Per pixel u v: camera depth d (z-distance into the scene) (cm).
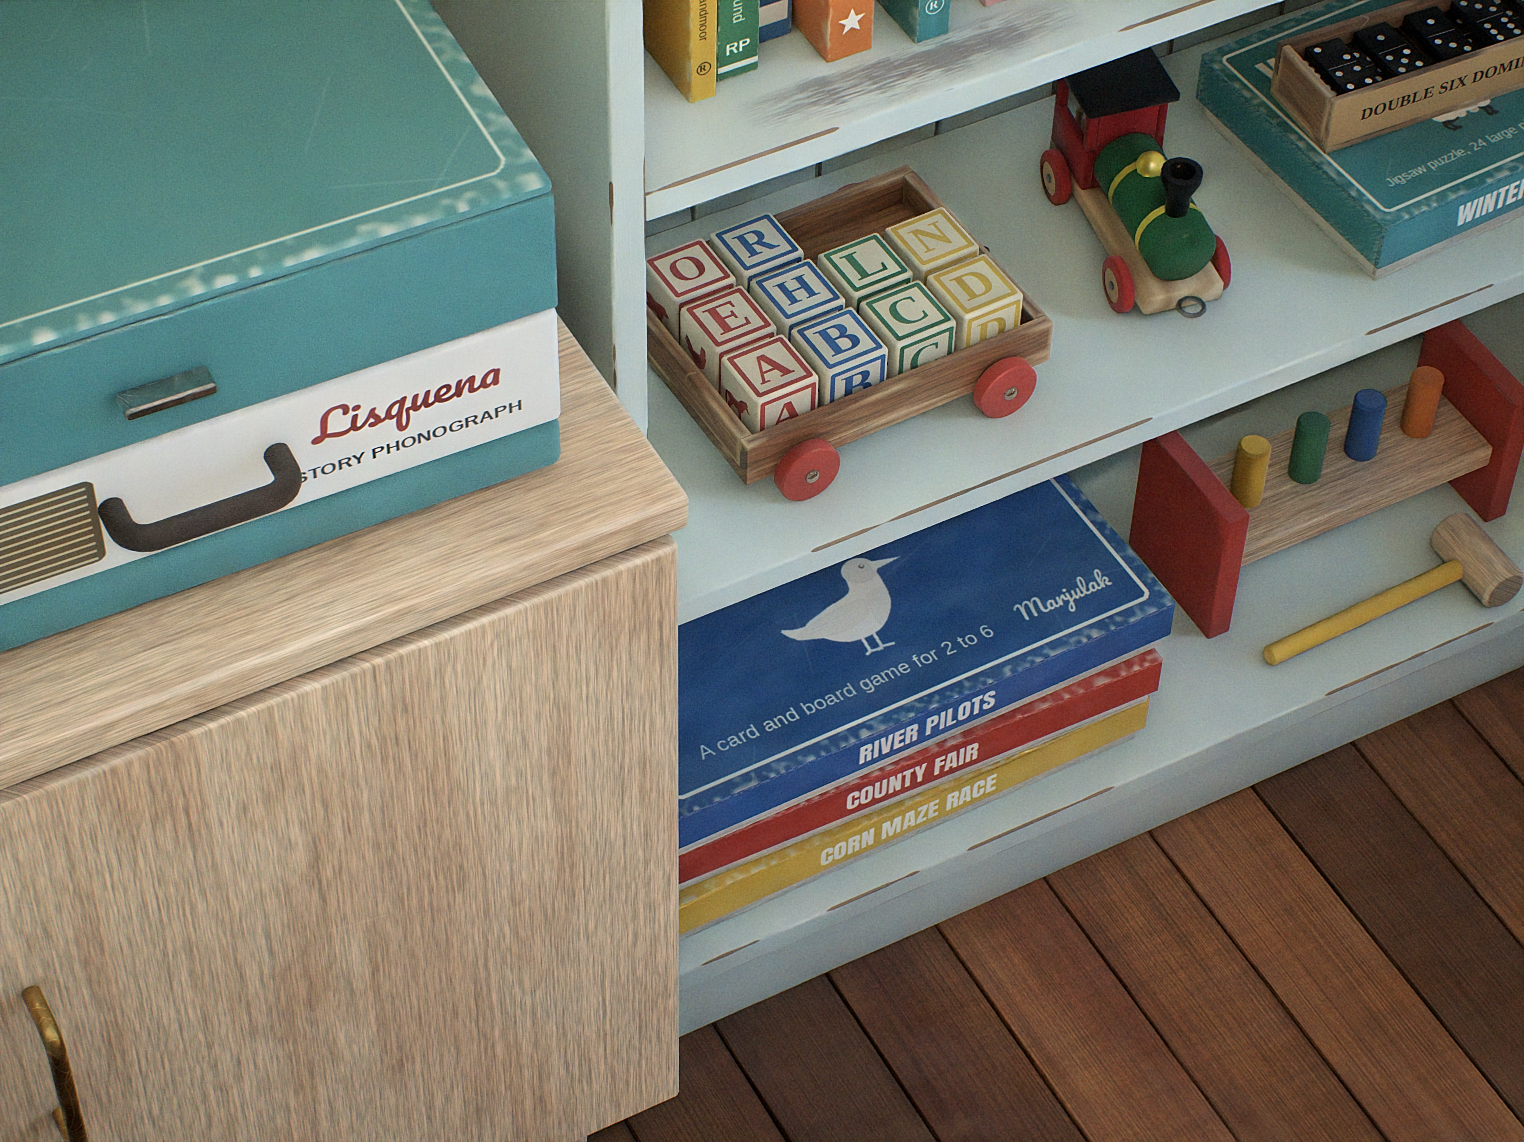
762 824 204.0
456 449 150.9
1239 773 226.0
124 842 151.0
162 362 139.0
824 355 184.6
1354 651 225.1
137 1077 163.6
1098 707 213.1
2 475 139.3
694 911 206.0
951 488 187.0
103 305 136.6
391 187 141.7
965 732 208.5
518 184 141.9
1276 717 221.3
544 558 152.6
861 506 186.0
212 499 145.9
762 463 183.8
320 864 159.2
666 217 200.3
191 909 156.7
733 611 209.0
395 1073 174.5
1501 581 225.5
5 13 148.9
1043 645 207.6
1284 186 203.4
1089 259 199.7
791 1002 215.6
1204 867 223.4
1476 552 226.9
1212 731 220.2
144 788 149.1
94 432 140.0
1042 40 166.2
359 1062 172.2
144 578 147.4
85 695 146.2
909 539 213.3
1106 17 167.5
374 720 153.8
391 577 151.1
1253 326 196.1
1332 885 222.7
